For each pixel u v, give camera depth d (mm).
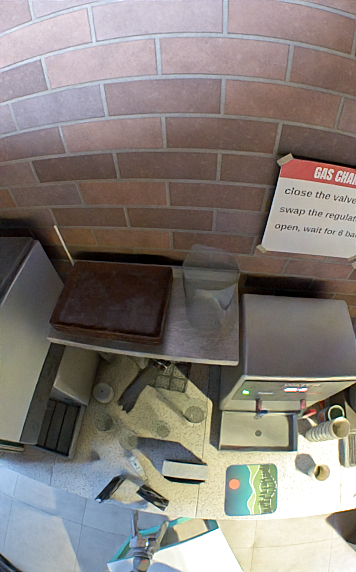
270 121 411
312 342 608
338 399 876
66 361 824
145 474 824
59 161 532
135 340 607
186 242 695
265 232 597
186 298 717
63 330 628
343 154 427
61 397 937
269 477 782
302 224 559
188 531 1213
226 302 703
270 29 280
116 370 1107
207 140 464
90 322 632
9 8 252
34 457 848
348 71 299
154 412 985
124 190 584
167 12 281
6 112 432
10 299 540
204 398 1014
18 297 570
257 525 1198
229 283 743
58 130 470
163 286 692
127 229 684
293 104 376
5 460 823
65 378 815
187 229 658
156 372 1073
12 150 510
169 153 497
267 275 757
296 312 668
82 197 612
